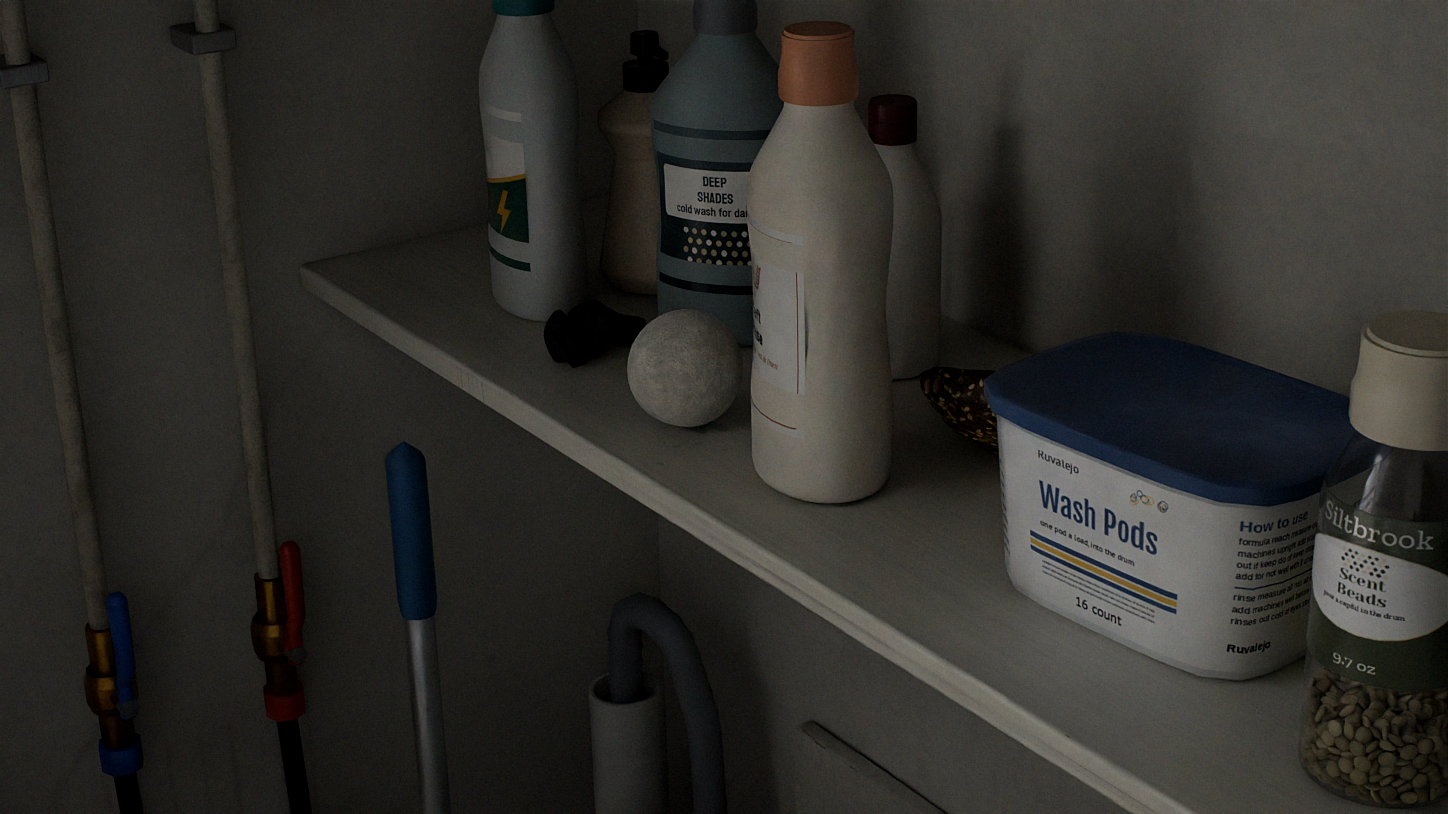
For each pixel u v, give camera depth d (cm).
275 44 154.5
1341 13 113.3
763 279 118.2
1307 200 118.3
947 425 130.1
